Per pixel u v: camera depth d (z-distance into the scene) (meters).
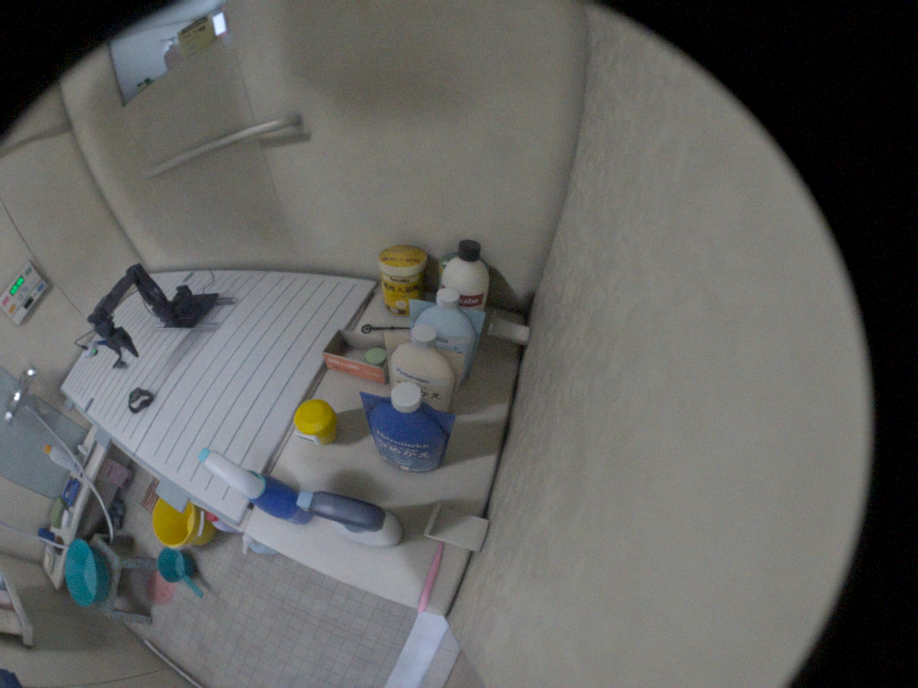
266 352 0.659
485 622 0.237
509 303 0.672
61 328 0.680
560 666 0.095
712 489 0.057
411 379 0.455
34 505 0.649
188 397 0.623
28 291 0.450
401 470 0.524
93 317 0.420
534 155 0.329
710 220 0.052
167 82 0.196
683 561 0.059
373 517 0.290
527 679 0.113
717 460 0.058
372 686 0.738
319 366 0.626
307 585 0.922
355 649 0.809
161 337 0.748
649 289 0.120
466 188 0.448
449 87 0.255
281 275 0.805
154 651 0.763
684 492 0.072
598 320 0.203
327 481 0.525
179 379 0.658
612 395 0.158
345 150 0.432
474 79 0.225
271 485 0.398
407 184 0.480
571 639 0.101
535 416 0.359
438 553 0.449
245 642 0.819
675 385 0.092
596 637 0.084
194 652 0.784
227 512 0.494
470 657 0.220
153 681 0.575
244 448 0.551
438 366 0.413
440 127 0.340
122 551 0.979
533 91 0.209
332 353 0.629
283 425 0.567
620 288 0.162
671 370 0.096
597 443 0.164
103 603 0.645
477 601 0.299
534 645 0.131
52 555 0.652
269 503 0.388
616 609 0.083
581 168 0.259
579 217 0.281
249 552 0.983
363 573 0.448
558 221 0.426
